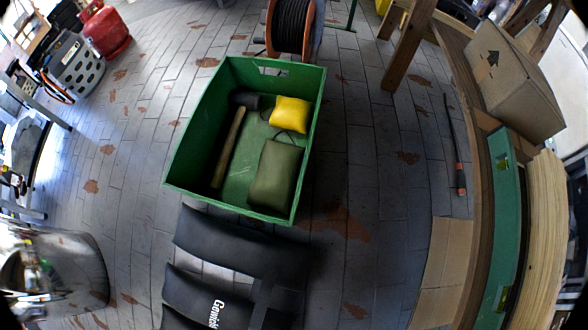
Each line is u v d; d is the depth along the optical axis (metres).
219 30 0.795
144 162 0.547
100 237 0.439
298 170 0.523
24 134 0.254
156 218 0.481
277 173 0.472
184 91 0.650
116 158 0.554
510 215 0.147
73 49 0.442
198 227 0.398
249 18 0.825
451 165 0.532
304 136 0.559
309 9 0.390
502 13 0.823
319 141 0.566
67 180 0.514
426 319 0.344
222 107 0.545
